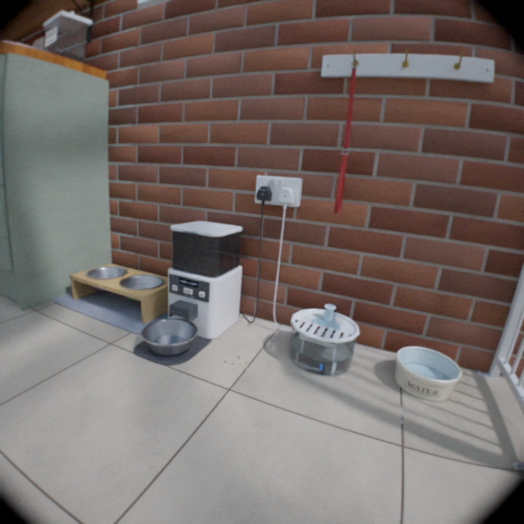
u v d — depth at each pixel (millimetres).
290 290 1023
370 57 763
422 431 606
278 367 816
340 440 581
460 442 572
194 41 966
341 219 905
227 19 904
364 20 756
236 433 585
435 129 753
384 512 430
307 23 816
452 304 827
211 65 961
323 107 855
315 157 897
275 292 983
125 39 1073
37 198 980
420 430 609
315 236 948
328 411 663
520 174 690
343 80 818
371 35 759
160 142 1107
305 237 962
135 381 711
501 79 656
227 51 934
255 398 692
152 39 1026
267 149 950
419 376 701
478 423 624
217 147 1018
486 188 736
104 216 1268
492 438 575
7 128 836
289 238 984
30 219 970
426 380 692
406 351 832
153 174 1150
